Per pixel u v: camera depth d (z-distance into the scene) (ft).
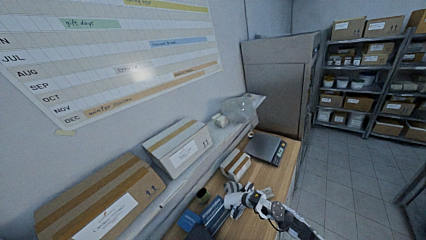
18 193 1.242
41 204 1.361
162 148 1.826
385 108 6.735
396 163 6.231
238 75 4.090
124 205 1.400
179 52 2.365
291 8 7.776
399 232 4.228
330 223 4.626
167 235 2.583
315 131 8.843
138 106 1.959
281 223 1.769
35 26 1.188
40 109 1.272
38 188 1.331
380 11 6.158
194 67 2.681
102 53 1.564
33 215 1.330
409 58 5.900
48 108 1.308
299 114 4.022
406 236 4.132
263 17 4.928
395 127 6.860
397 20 5.220
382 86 6.854
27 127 1.231
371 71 7.356
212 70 3.117
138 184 1.495
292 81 3.606
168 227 2.660
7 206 1.206
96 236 1.233
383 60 6.077
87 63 1.478
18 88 1.164
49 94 1.301
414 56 5.798
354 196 5.256
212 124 3.081
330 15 7.099
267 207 1.706
